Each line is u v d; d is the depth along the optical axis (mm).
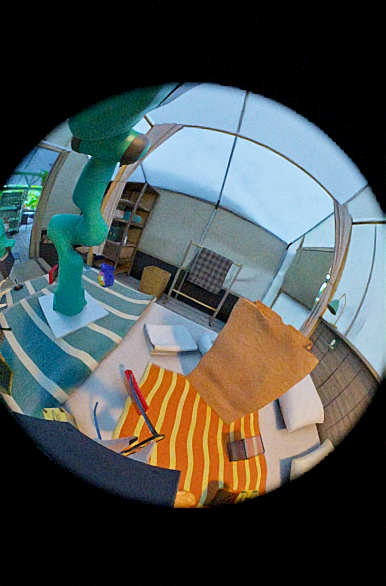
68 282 357
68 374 209
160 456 144
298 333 304
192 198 1843
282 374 210
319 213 828
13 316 181
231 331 324
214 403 334
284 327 340
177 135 731
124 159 169
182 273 2282
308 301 934
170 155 1099
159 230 2115
